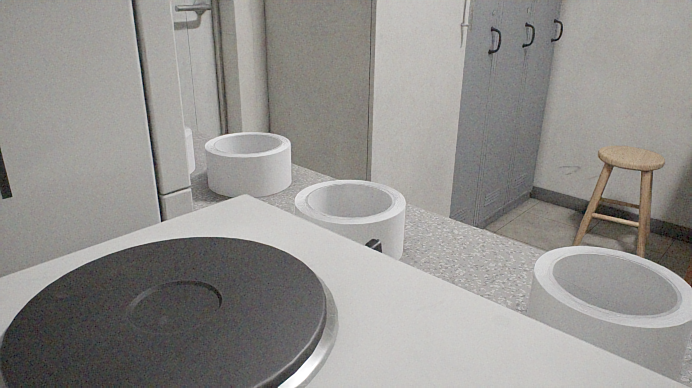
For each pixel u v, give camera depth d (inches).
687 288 13.73
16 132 13.82
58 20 13.85
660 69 93.25
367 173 67.43
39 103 14.04
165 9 15.92
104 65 15.03
